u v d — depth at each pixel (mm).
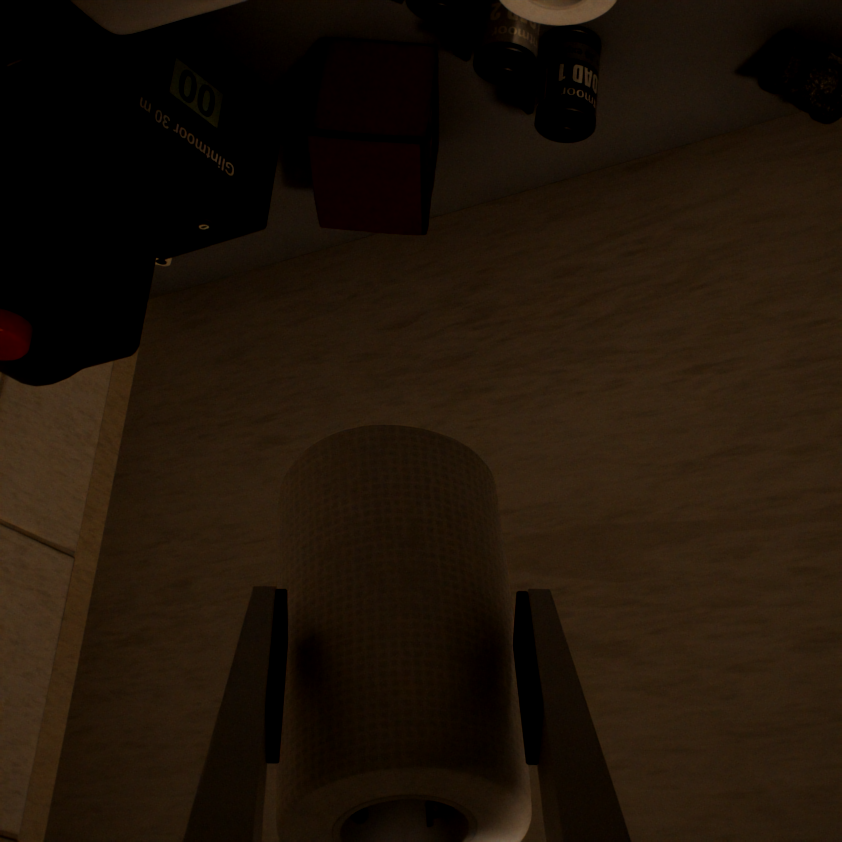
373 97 715
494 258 850
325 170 732
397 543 305
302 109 780
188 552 895
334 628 296
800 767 646
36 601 888
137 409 969
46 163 713
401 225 766
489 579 310
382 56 723
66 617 911
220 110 732
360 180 735
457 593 301
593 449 765
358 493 314
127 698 878
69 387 933
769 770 653
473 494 321
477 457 331
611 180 824
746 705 669
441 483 317
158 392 964
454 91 756
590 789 251
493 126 778
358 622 295
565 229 829
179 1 644
